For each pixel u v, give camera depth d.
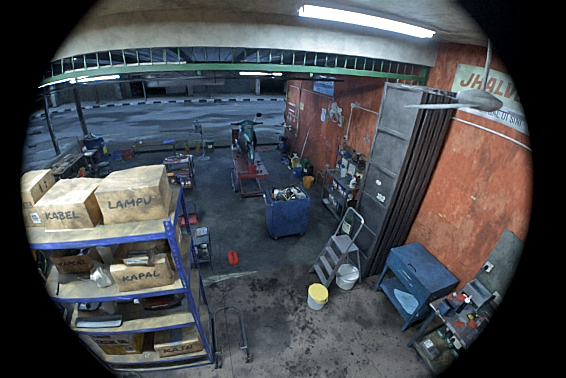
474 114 2.114
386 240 3.067
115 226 1.297
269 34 1.907
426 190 2.851
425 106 0.657
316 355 2.406
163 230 1.298
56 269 1.530
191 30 1.732
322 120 5.542
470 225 2.273
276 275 3.431
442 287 2.254
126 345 1.895
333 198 5.014
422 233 2.960
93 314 1.710
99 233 1.230
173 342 1.985
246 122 4.974
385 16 1.523
